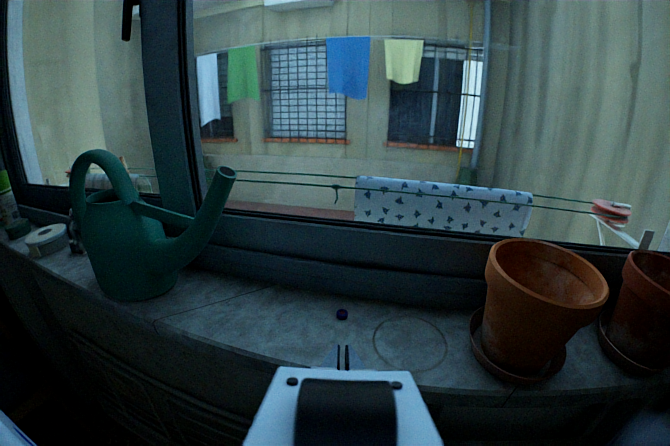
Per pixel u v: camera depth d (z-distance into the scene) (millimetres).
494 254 227
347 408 87
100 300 311
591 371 200
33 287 720
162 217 284
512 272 258
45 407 801
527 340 189
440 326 290
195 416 719
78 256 400
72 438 724
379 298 332
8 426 95
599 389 179
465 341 266
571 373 205
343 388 96
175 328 279
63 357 812
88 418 842
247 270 366
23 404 495
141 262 297
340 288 340
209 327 285
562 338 175
